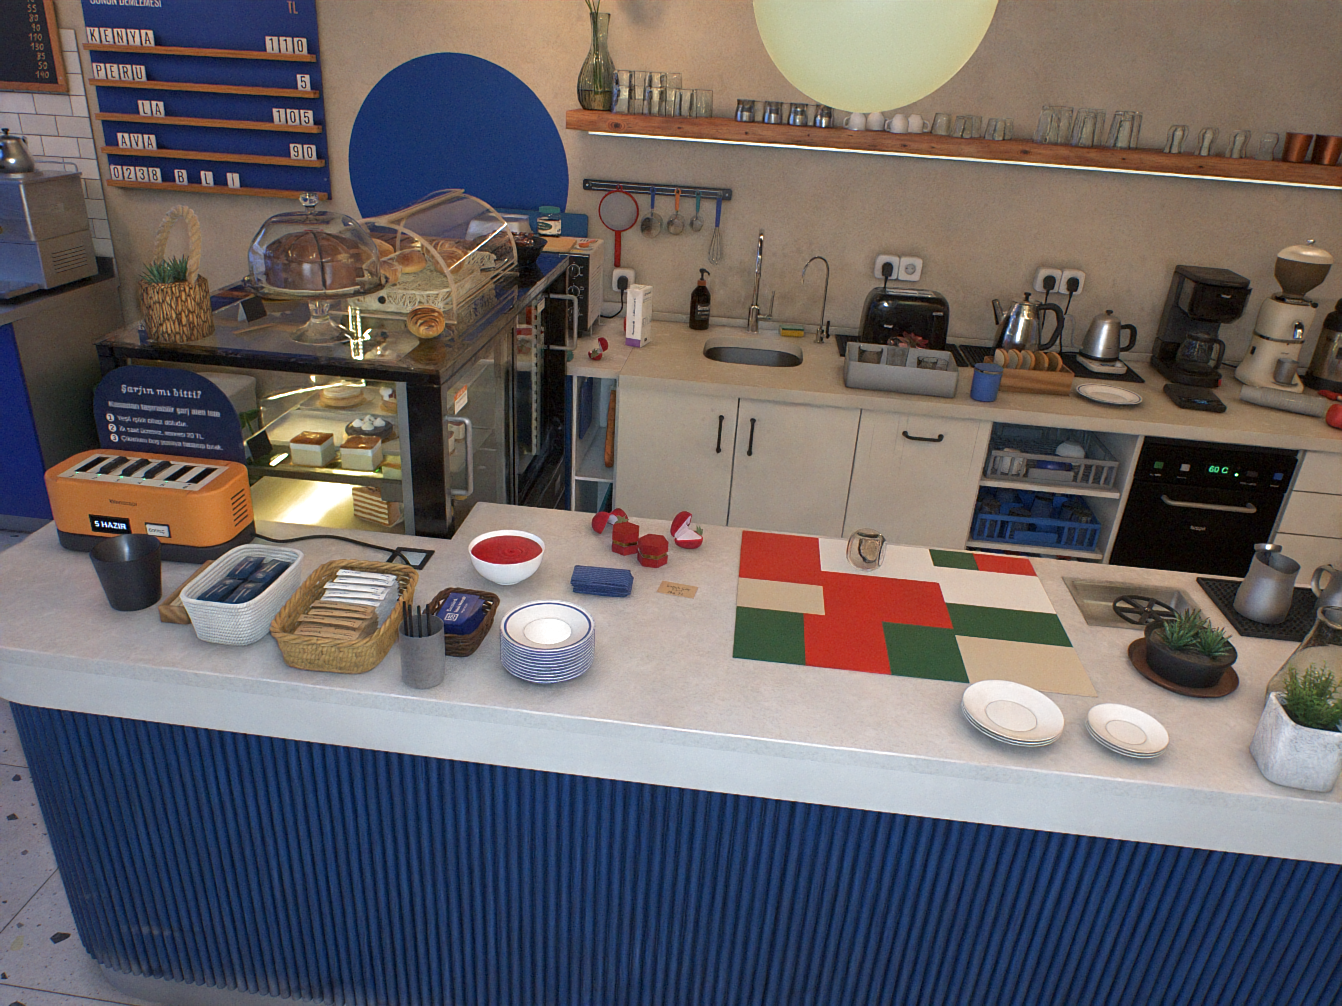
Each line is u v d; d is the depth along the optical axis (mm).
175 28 3339
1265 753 1372
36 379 3383
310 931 1744
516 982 1733
